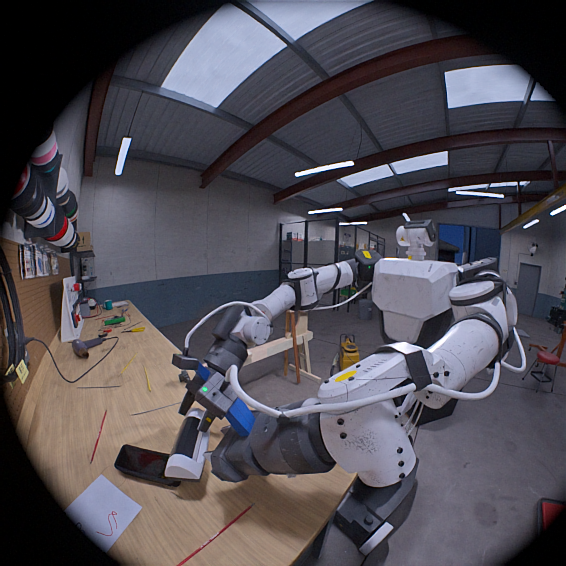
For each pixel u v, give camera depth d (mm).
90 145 1257
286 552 183
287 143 3277
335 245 5042
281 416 175
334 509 271
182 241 3679
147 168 2616
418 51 999
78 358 611
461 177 4366
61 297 904
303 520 244
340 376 195
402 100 2077
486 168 3787
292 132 2950
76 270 1744
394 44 1058
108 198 2214
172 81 1221
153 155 2446
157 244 3244
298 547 193
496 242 12111
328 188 5800
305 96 1933
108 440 306
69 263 1257
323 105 2291
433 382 183
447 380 173
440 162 3957
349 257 5630
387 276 588
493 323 200
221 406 200
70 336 760
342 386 162
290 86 1832
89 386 466
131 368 645
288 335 2007
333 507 271
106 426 344
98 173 1902
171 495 242
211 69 1259
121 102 1136
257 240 5396
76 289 954
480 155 3277
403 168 4489
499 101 1480
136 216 2752
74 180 1188
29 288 388
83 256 1806
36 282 466
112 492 192
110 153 1811
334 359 2630
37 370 354
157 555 122
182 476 230
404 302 558
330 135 3152
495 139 2190
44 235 425
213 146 2902
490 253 13938
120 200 2410
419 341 559
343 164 2953
